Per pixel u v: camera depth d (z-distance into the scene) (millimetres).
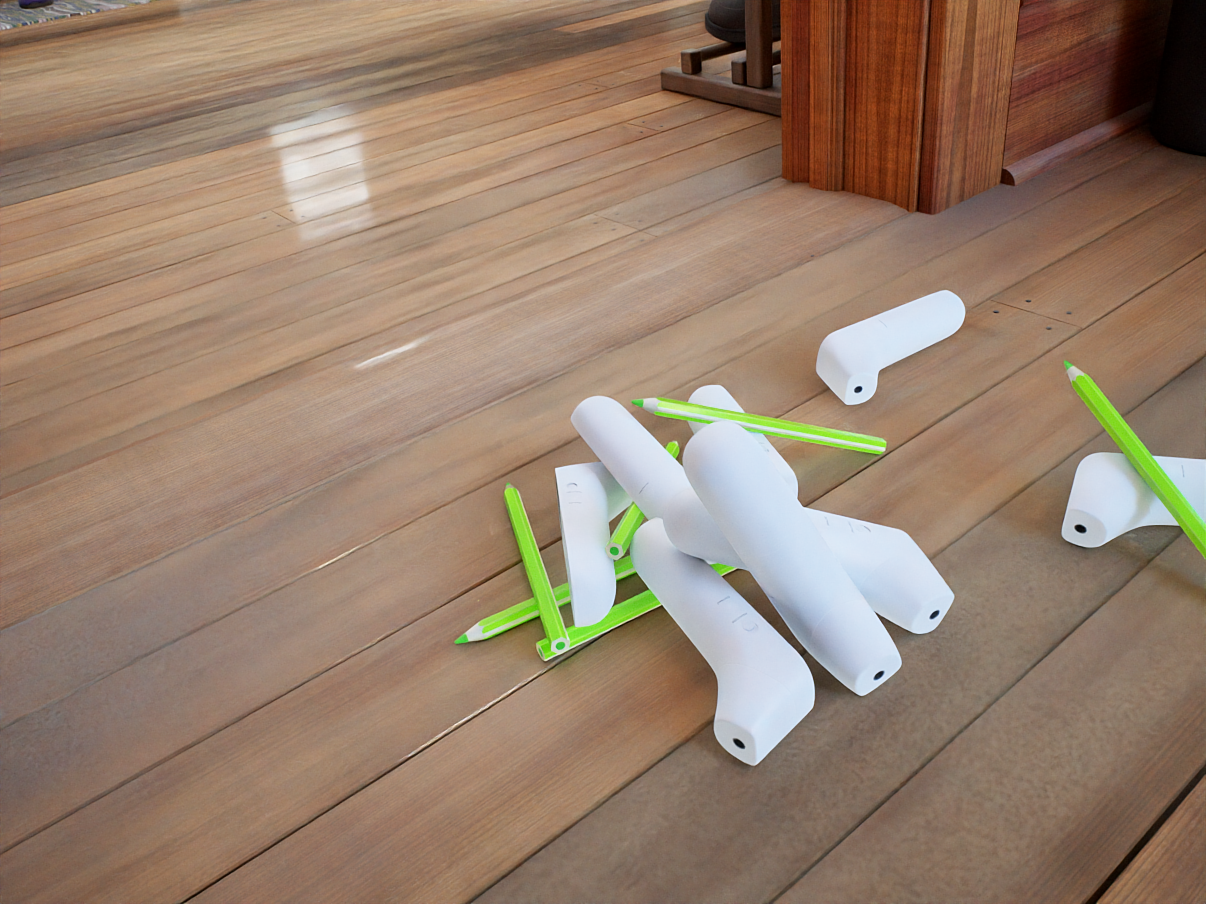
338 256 1039
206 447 723
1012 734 452
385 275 983
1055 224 937
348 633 550
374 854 430
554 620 510
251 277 1012
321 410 754
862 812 425
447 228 1080
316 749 482
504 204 1129
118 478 698
